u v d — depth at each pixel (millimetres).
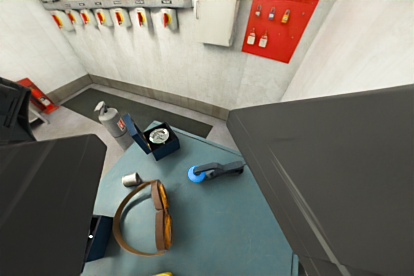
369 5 393
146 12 1149
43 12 1554
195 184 411
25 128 133
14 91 95
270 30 960
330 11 722
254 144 52
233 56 1268
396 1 292
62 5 1379
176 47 1415
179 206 366
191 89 1837
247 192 403
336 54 534
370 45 349
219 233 329
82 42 1863
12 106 102
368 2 402
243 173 443
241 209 371
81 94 2379
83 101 2227
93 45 1830
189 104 2083
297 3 769
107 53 1861
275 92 1377
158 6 1070
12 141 123
